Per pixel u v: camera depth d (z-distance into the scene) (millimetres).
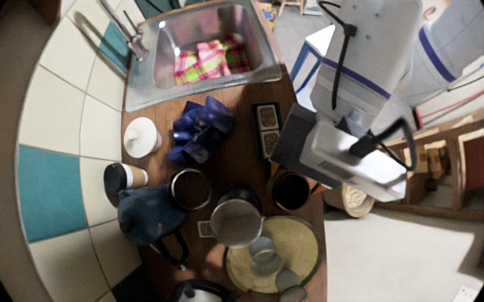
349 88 132
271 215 330
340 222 900
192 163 315
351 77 125
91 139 247
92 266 152
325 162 92
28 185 79
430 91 191
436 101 973
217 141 350
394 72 101
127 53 393
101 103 285
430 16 541
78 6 138
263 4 1525
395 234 479
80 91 213
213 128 343
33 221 71
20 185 63
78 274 112
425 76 188
